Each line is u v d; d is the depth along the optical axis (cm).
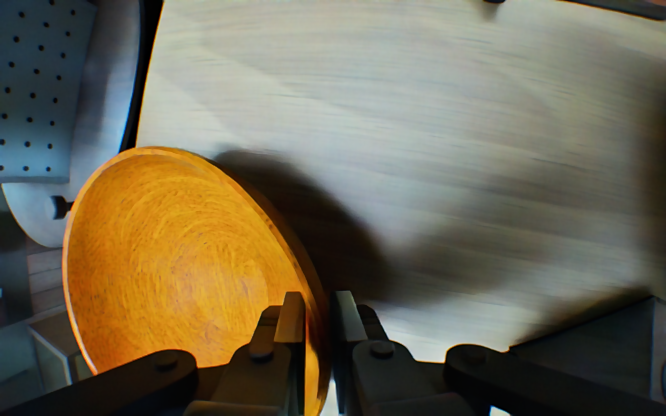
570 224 9.7
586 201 9.5
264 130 12.4
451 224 10.9
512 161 10.1
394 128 11.1
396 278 11.5
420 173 11.0
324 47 11.5
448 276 11.0
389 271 11.6
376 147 11.4
